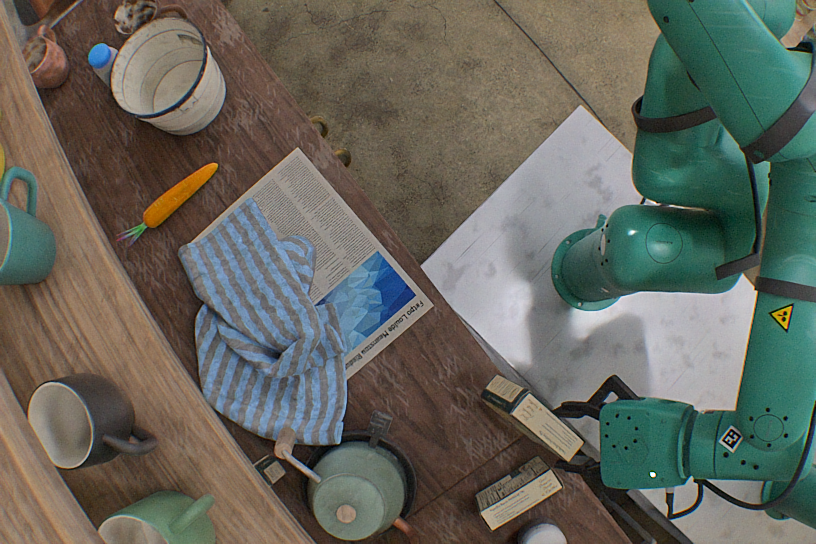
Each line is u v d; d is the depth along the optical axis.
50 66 0.820
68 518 0.234
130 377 0.490
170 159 0.866
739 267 0.594
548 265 0.912
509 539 0.789
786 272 0.419
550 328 0.901
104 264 0.503
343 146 1.791
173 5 0.817
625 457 0.599
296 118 0.869
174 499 0.452
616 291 0.708
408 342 0.827
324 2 1.855
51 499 0.232
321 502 0.678
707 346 0.891
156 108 0.873
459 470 0.803
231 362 0.804
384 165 1.781
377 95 1.809
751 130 0.374
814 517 0.693
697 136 0.526
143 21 0.875
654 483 0.576
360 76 1.818
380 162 1.783
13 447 0.231
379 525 0.675
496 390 0.697
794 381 0.403
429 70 1.816
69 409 0.462
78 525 0.238
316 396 0.815
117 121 0.877
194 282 0.804
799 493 0.755
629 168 0.929
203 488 0.477
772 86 0.349
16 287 0.502
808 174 0.393
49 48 0.806
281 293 0.782
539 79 1.807
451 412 0.814
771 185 0.438
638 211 0.620
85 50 0.896
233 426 0.816
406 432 0.812
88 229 0.508
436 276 0.914
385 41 1.832
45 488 0.234
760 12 0.402
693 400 0.881
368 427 0.775
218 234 0.840
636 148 0.581
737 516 0.852
